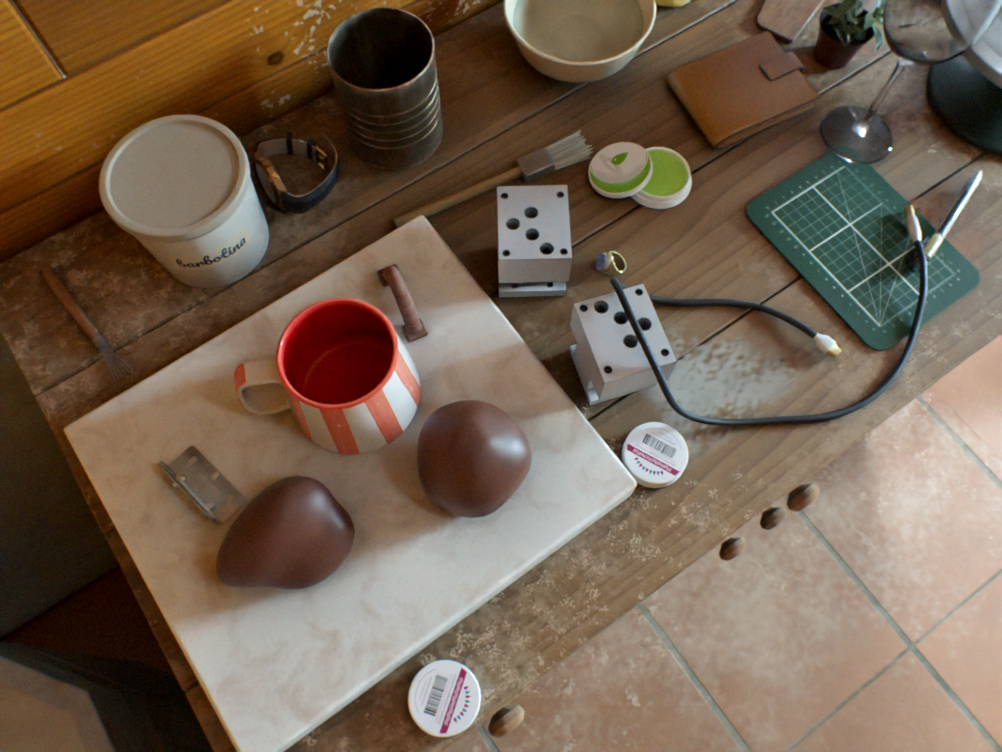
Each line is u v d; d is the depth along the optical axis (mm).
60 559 1236
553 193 684
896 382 702
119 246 753
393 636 590
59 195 733
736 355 711
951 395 1552
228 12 688
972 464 1501
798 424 688
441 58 837
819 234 754
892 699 1349
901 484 1487
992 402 1547
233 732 566
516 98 818
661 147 779
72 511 1145
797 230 756
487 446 572
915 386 700
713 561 1435
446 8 835
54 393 698
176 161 666
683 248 752
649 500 663
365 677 579
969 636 1387
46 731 757
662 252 751
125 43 655
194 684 612
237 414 654
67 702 766
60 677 787
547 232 669
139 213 647
